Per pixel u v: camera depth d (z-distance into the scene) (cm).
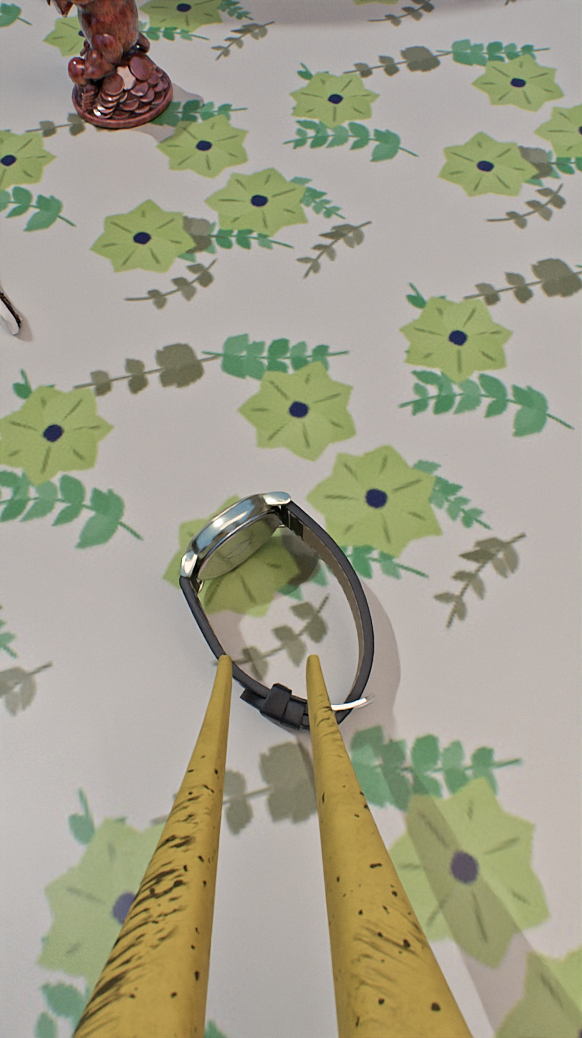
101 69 38.0
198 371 32.0
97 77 38.1
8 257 35.5
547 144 38.9
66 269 35.0
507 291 34.0
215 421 30.7
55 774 24.0
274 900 22.2
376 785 23.7
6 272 35.0
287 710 22.4
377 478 29.2
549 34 43.6
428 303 33.7
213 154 38.9
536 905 22.0
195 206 37.0
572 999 20.9
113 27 36.8
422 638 26.0
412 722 24.6
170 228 36.3
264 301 33.9
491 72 42.0
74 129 40.1
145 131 39.9
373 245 35.5
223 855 22.8
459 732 24.4
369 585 27.0
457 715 24.7
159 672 25.6
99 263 35.2
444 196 37.1
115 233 36.2
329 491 29.0
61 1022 20.8
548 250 35.2
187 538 28.1
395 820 23.2
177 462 29.7
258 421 30.7
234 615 26.5
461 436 30.1
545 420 30.5
